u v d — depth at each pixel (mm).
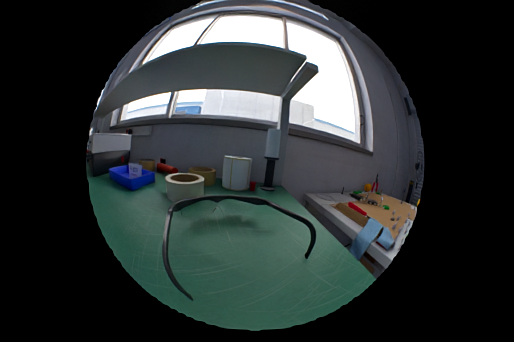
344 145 588
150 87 317
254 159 563
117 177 173
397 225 119
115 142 228
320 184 612
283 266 104
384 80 615
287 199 344
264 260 115
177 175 283
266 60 248
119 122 516
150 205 172
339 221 292
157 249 83
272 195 369
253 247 140
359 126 729
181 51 173
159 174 387
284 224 207
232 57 240
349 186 641
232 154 551
